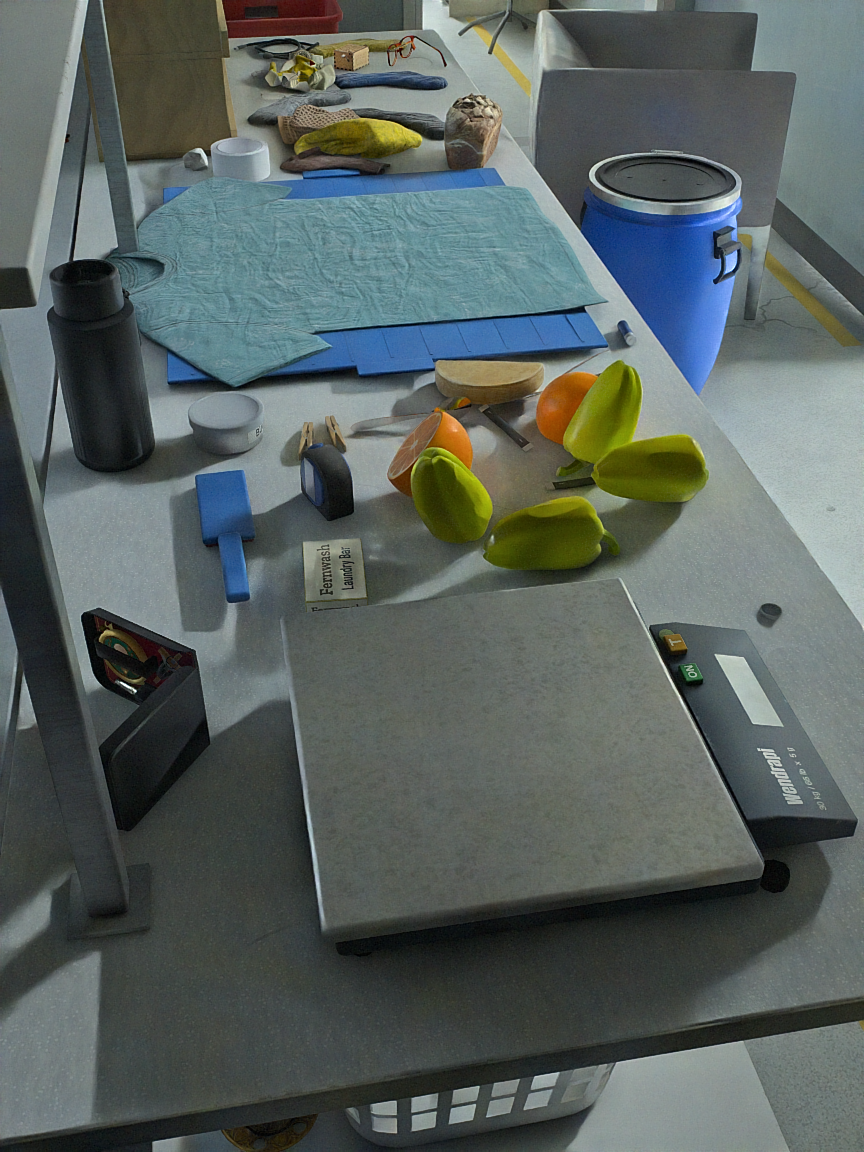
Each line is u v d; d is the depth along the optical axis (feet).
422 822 3.012
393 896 2.835
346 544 4.128
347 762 3.171
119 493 4.550
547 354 5.431
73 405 4.496
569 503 4.076
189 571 4.173
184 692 3.317
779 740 3.362
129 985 2.897
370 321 5.559
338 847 2.949
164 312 5.596
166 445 4.818
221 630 3.927
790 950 2.977
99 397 4.448
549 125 11.269
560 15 12.694
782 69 13.679
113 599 4.052
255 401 4.832
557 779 3.125
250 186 6.899
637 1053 2.834
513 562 4.061
